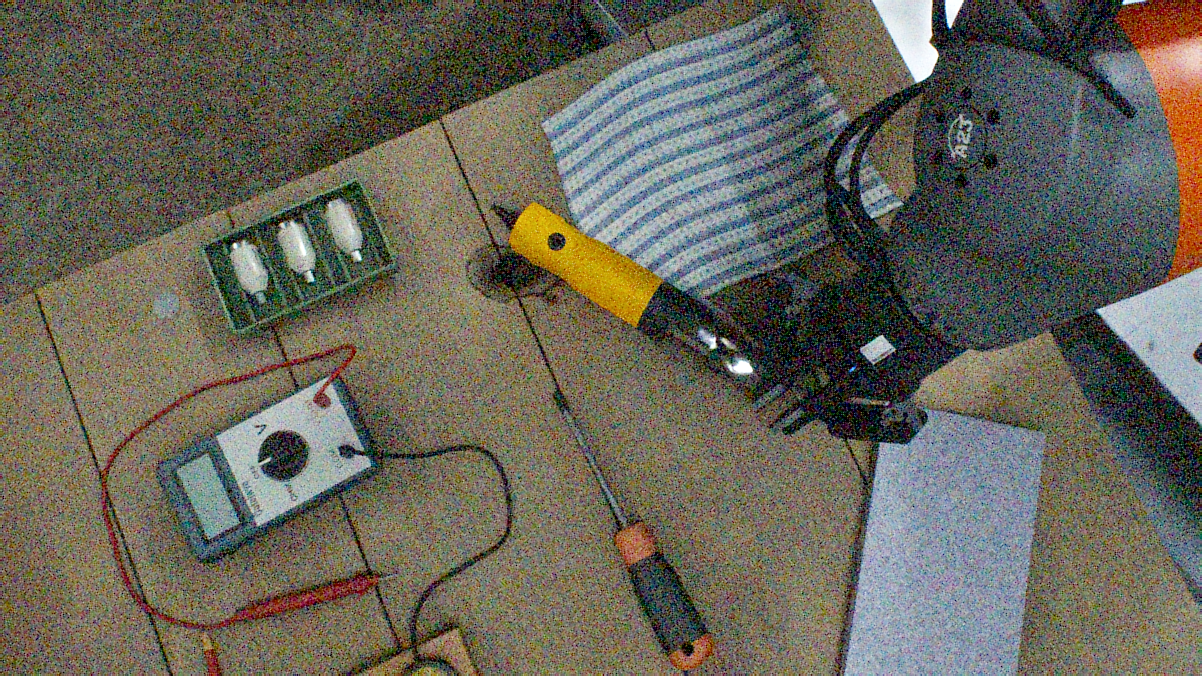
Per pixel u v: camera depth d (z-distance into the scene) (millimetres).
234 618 818
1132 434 1481
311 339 865
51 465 845
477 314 868
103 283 873
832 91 905
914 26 1115
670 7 1710
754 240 879
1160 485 1468
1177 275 534
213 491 811
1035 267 537
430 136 897
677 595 798
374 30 1864
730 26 916
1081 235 508
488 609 825
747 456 847
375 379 858
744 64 908
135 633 821
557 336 865
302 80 1846
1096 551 833
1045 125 487
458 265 876
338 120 1833
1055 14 484
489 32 1863
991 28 505
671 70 907
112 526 837
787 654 819
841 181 888
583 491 842
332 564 831
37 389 857
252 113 1835
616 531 836
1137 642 820
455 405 855
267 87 1844
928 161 544
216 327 866
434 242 880
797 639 821
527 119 900
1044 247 514
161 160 1819
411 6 1872
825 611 825
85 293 872
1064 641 820
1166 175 491
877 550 815
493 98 904
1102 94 488
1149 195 495
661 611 797
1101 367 1499
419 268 876
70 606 825
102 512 839
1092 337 1100
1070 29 480
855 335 667
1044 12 460
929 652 801
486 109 902
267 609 814
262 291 854
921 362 656
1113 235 506
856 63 910
